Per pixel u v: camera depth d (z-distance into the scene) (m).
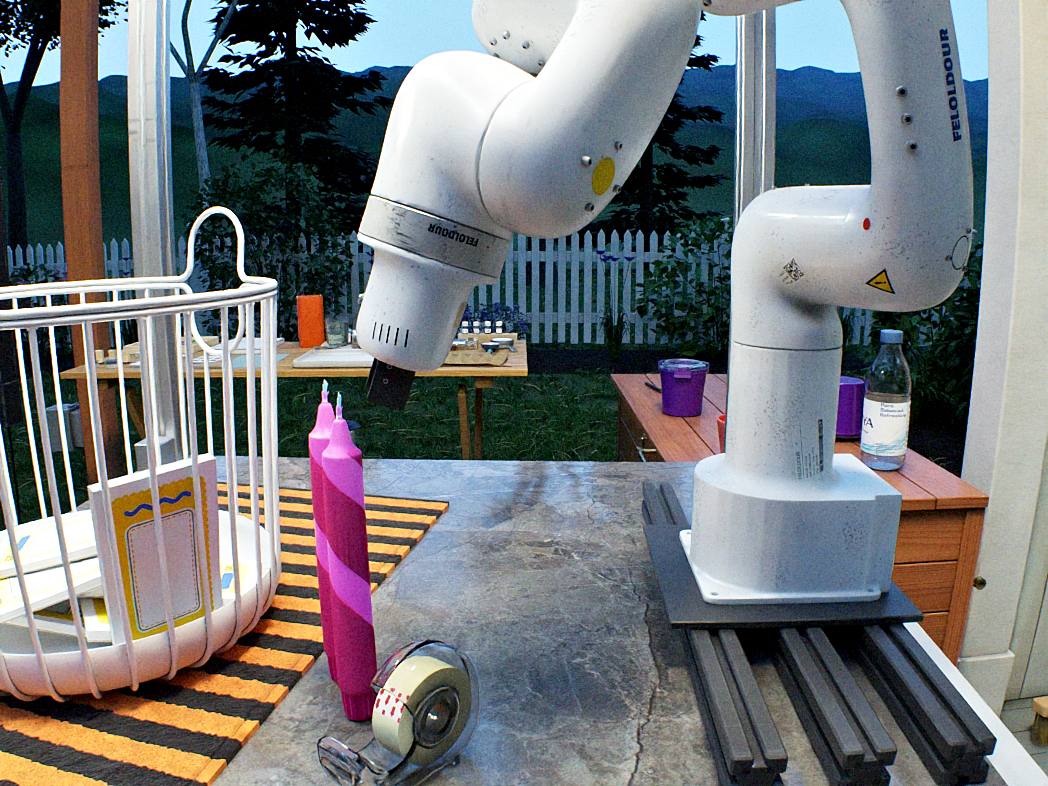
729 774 0.382
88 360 0.382
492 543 0.728
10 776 0.363
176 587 0.463
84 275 2.229
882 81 0.383
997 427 1.381
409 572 0.663
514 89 0.348
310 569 0.655
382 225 0.374
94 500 0.401
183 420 0.653
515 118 0.337
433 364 0.394
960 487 1.302
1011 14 1.240
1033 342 1.339
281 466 0.964
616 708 0.466
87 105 2.135
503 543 0.728
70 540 0.515
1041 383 1.356
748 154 0.867
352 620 0.433
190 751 0.405
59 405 0.622
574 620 0.580
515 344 2.185
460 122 0.351
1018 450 1.383
